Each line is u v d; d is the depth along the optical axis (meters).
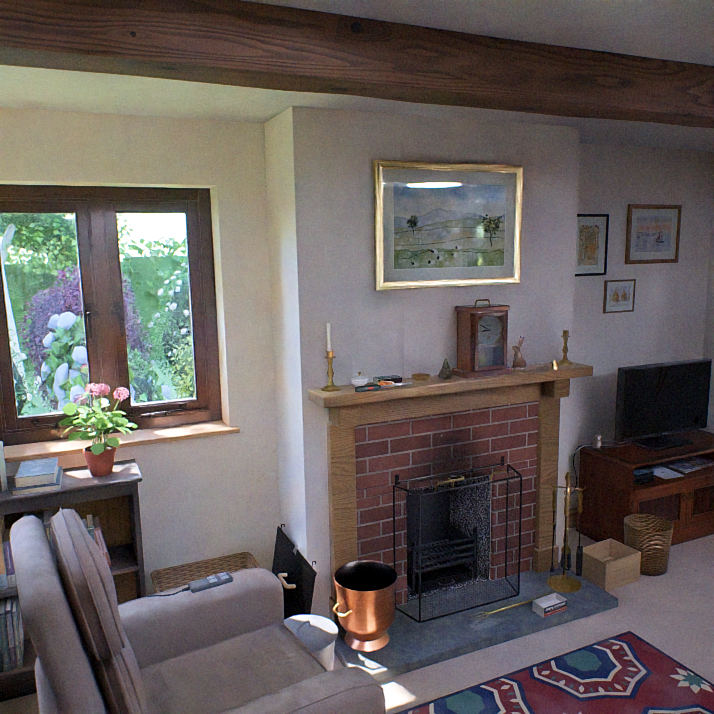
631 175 3.986
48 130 2.687
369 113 2.821
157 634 2.145
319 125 2.739
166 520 3.113
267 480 3.295
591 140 3.711
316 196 2.776
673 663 2.796
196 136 2.926
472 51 1.819
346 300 2.899
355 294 2.913
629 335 4.163
